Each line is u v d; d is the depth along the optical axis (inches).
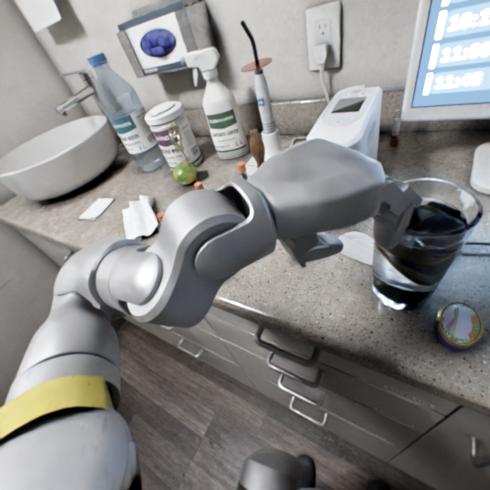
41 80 40.54
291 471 17.08
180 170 26.15
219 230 6.13
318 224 6.78
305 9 21.71
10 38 36.73
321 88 25.42
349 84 24.05
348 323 13.35
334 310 14.02
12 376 44.70
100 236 25.34
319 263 16.38
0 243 40.01
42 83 40.71
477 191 17.02
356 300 14.08
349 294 14.42
